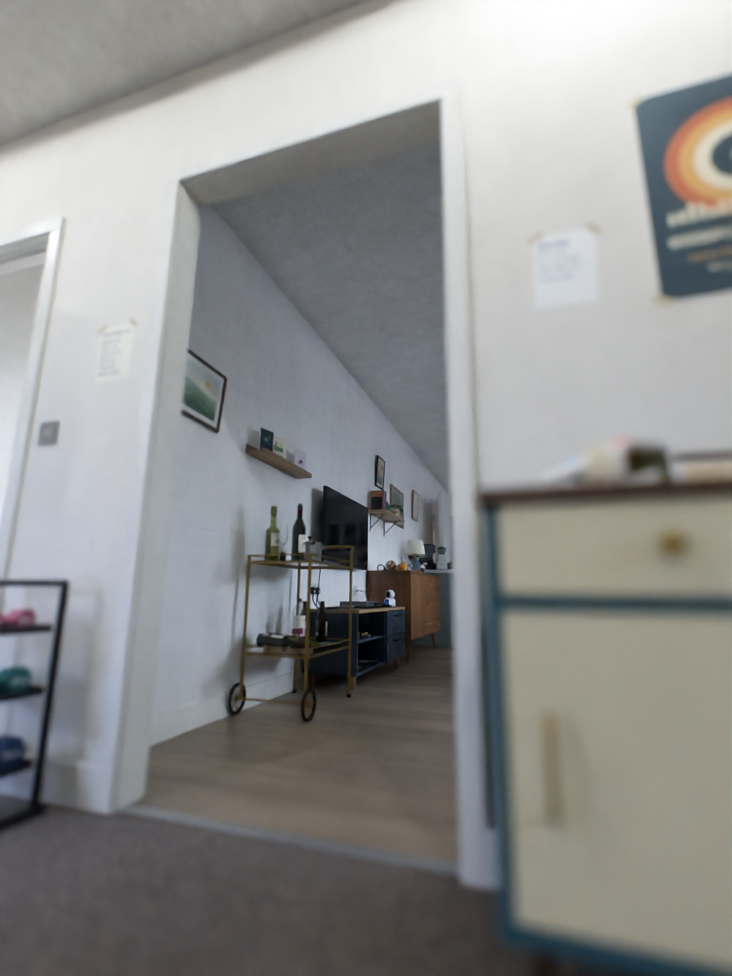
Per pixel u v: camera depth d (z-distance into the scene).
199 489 2.308
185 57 1.833
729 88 1.195
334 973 0.775
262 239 2.770
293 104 1.663
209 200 1.832
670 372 1.107
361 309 3.438
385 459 5.401
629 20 1.320
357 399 4.598
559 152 1.307
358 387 4.647
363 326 3.655
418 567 5.718
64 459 1.668
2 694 1.261
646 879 0.603
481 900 0.966
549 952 0.616
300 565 2.990
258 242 2.794
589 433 1.136
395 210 2.550
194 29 1.741
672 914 0.588
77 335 1.775
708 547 0.650
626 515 0.689
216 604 2.382
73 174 1.981
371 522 4.795
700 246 1.141
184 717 2.102
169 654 2.058
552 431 1.164
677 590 0.651
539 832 0.649
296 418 3.338
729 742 0.604
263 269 3.016
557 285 1.233
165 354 1.626
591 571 0.689
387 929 0.878
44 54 1.828
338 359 4.173
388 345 3.929
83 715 1.429
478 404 1.237
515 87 1.393
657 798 0.616
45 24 1.731
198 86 1.842
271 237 2.753
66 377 1.748
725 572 0.638
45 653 1.522
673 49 1.263
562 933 0.624
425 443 6.449
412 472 6.646
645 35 1.296
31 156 2.104
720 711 0.613
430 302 3.347
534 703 0.682
